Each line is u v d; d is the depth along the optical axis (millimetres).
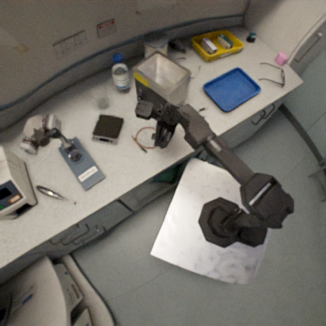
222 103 899
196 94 909
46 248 836
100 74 912
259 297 1341
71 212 675
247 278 756
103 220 1037
